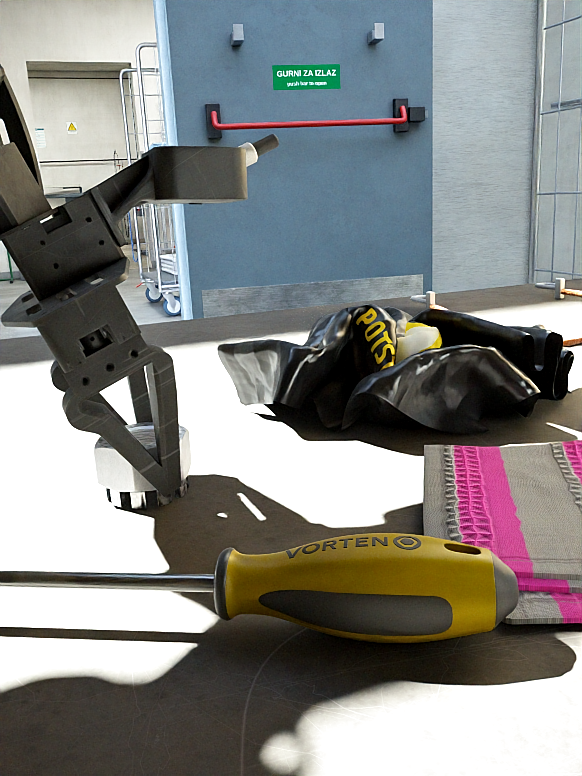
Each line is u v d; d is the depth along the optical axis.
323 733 0.209
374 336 0.479
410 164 3.269
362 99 3.157
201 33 2.966
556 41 3.450
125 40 7.059
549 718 0.210
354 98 3.149
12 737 0.213
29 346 0.822
